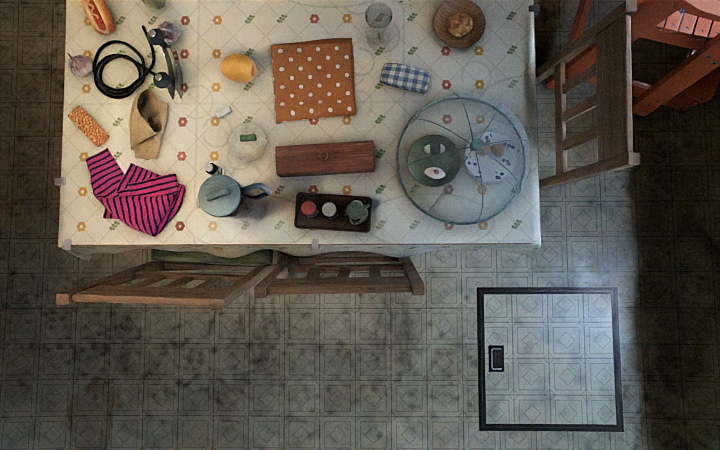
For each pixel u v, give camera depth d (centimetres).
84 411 179.4
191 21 116.4
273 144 113.9
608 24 106.1
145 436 178.4
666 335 177.6
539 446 175.6
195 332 180.7
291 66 114.5
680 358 176.9
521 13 115.0
